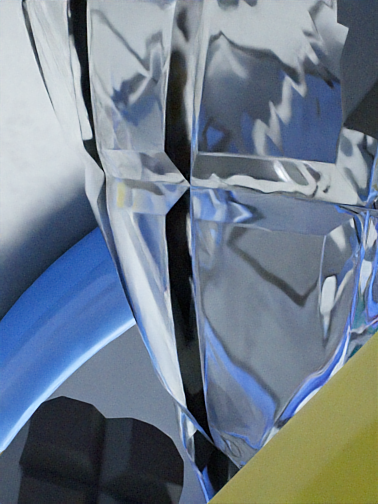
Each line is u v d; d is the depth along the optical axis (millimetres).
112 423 141
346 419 52
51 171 265
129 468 137
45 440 135
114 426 141
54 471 135
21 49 241
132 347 307
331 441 53
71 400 139
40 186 267
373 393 51
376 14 88
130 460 138
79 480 135
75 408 139
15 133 255
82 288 265
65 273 276
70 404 139
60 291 275
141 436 141
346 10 94
